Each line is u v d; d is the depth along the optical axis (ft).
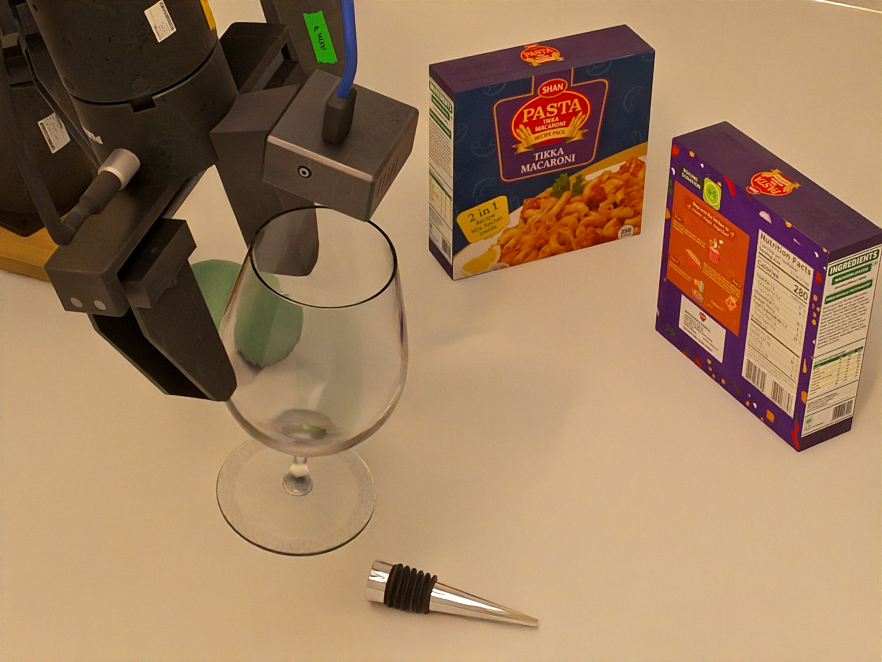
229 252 3.708
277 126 2.073
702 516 3.074
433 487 3.131
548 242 3.673
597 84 3.502
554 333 3.490
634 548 3.011
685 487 3.134
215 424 3.265
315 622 2.872
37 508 3.083
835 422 3.217
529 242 3.652
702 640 2.844
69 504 3.092
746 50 4.421
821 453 3.208
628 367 3.405
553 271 3.658
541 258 3.689
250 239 2.469
